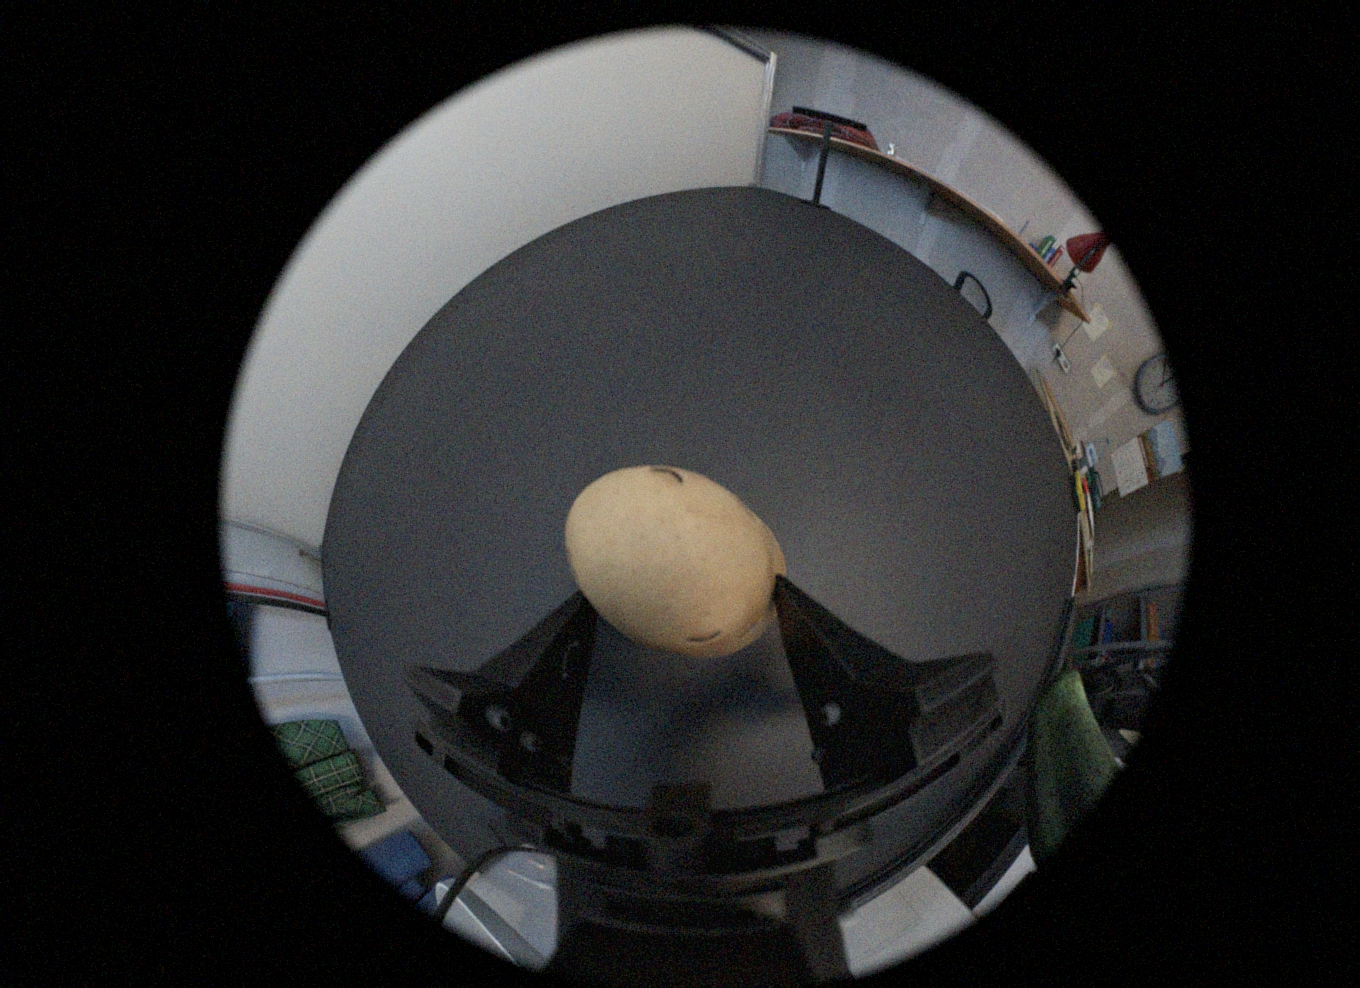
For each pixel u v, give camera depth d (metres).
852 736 0.056
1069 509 0.198
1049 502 0.195
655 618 0.076
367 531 0.165
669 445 0.191
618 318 0.224
